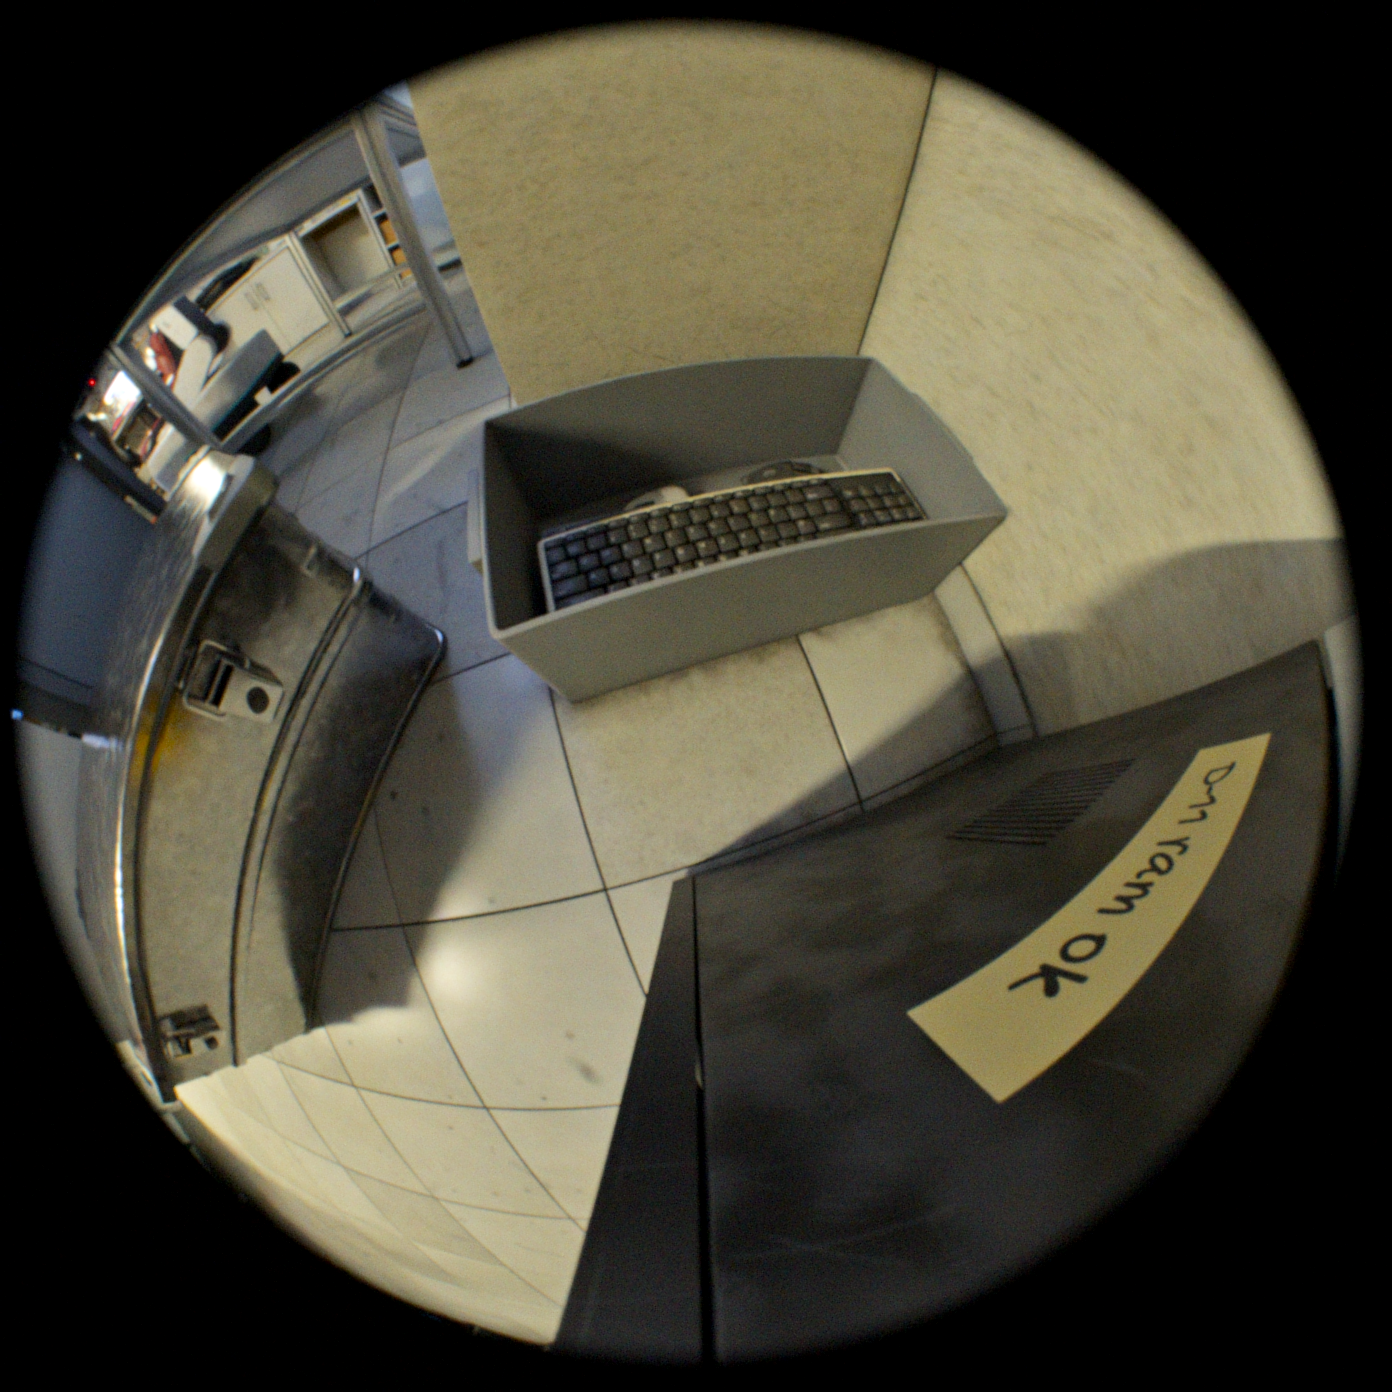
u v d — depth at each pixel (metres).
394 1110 0.279
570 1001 0.361
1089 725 0.255
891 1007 0.080
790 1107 0.055
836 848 0.298
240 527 0.145
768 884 0.265
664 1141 0.051
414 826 0.412
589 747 0.438
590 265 0.236
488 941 0.378
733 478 0.529
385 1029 0.328
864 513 0.384
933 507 0.396
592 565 0.367
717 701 0.451
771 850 0.388
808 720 0.444
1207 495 0.091
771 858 0.350
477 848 0.407
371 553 0.521
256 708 0.202
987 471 0.322
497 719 0.447
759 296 0.312
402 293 1.044
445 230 0.819
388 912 0.380
